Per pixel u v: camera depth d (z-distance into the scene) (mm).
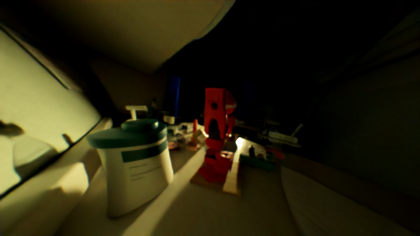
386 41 638
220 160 231
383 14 978
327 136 712
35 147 193
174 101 7409
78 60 968
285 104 1861
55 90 308
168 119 708
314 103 1017
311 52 2005
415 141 478
